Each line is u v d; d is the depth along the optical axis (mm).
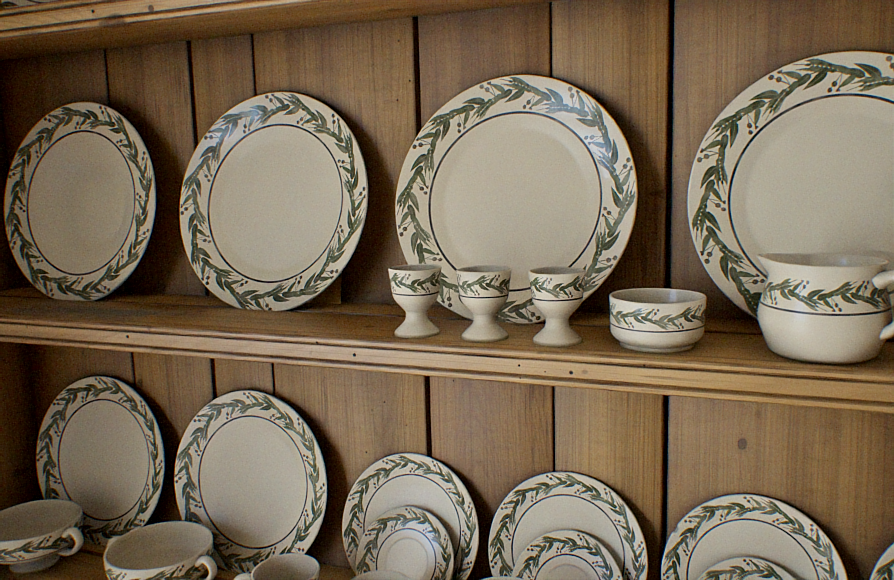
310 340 731
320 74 876
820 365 578
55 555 1001
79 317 857
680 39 731
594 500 827
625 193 738
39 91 1033
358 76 859
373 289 891
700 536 784
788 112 698
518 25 785
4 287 1074
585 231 760
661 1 732
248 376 975
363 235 886
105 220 1001
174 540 972
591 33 760
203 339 779
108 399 1061
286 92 886
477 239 803
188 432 999
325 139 871
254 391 965
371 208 877
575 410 823
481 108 803
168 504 1057
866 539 735
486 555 888
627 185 737
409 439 903
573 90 763
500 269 709
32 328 866
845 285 565
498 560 850
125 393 1044
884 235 667
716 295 753
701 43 725
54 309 912
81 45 946
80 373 1082
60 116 994
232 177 922
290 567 869
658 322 618
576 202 768
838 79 681
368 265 889
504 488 867
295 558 869
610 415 810
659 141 751
